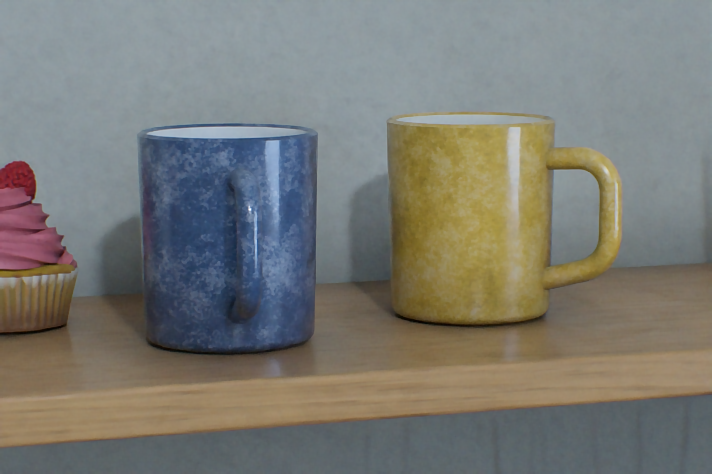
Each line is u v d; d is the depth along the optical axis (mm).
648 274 1168
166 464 1129
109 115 1096
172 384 880
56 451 1110
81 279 1102
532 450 1195
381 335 988
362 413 905
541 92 1169
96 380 887
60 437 865
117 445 1120
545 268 1024
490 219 999
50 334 993
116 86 1095
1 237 988
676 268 1190
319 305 1071
